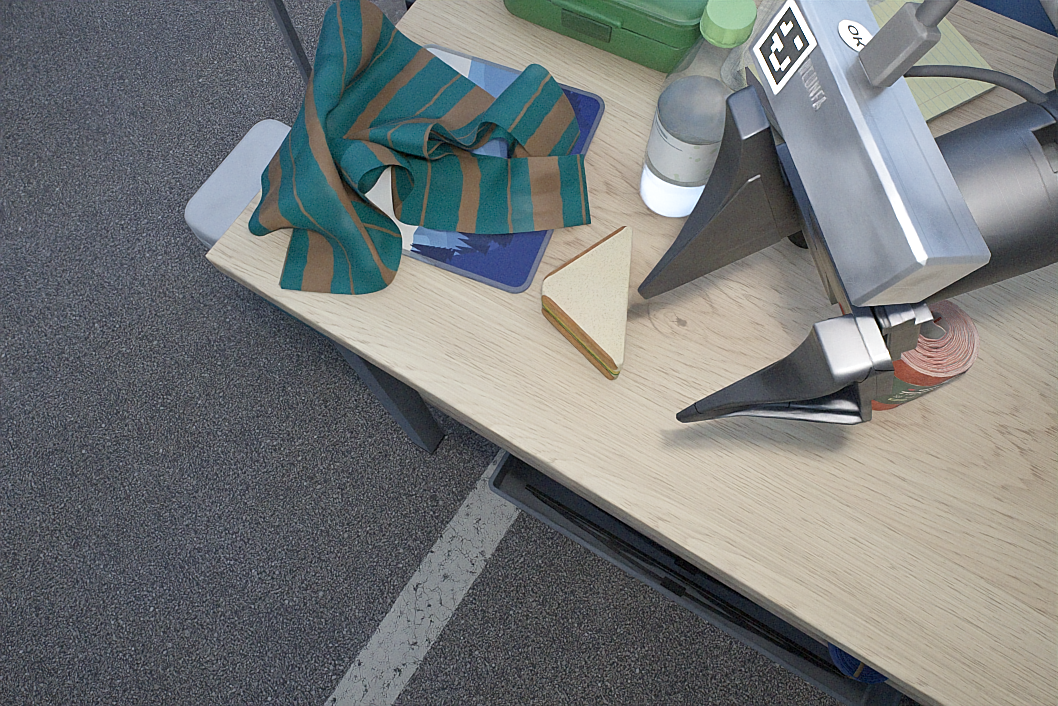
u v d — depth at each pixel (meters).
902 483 0.554
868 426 0.569
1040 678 0.509
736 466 0.561
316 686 1.307
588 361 0.591
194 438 1.459
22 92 1.743
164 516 1.410
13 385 1.504
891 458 0.560
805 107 0.201
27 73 1.761
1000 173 0.235
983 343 0.589
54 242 1.610
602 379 0.586
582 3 0.642
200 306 1.553
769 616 1.324
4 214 1.636
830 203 0.195
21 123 1.714
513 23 0.704
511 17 0.707
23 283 1.579
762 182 0.285
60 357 1.522
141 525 1.406
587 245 0.625
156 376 1.504
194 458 1.446
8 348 1.531
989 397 0.574
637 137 0.659
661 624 1.327
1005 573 0.532
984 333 0.592
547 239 0.623
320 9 1.807
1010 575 0.531
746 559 0.539
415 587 1.357
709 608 1.318
